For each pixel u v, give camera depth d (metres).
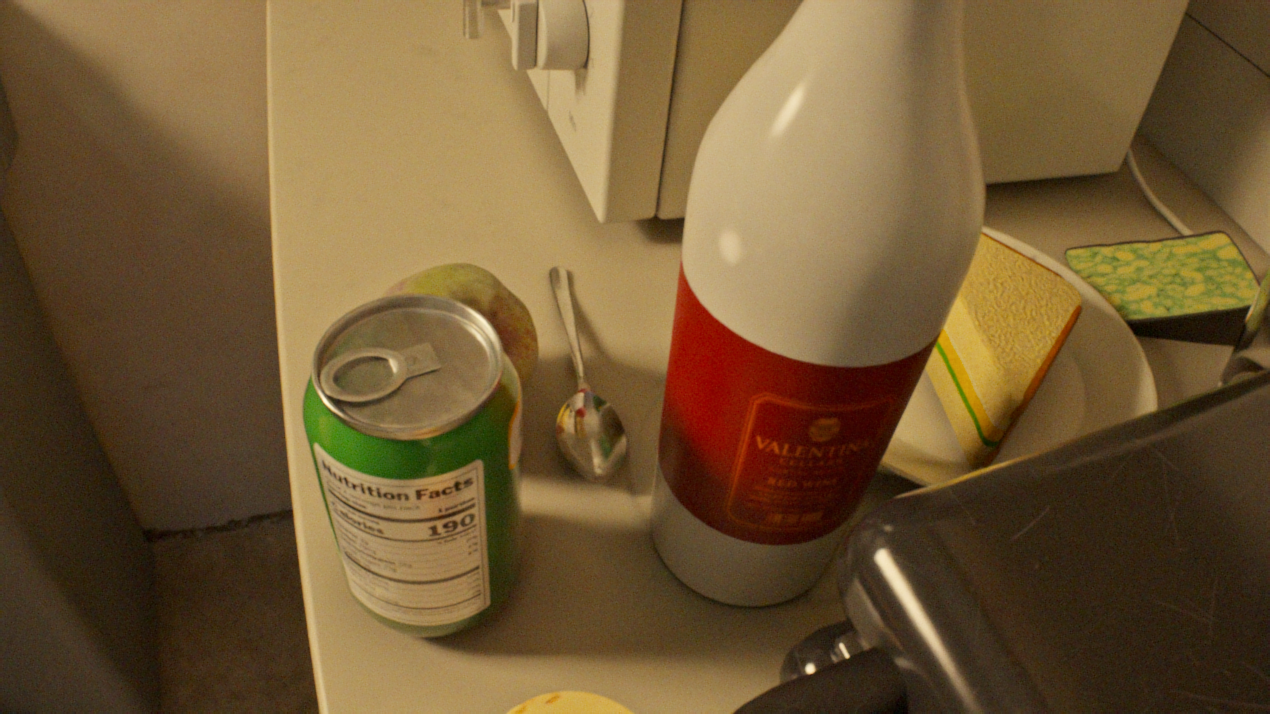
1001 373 0.376
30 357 0.893
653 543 0.369
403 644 0.328
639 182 0.471
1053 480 0.250
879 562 0.236
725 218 0.241
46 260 0.962
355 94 0.586
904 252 0.227
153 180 0.946
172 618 1.262
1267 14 0.525
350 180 0.520
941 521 0.238
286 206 0.499
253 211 1.017
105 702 1.005
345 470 0.259
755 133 0.231
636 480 0.390
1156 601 0.223
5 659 0.892
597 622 0.342
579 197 0.525
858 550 0.244
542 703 0.254
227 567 1.334
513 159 0.546
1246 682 0.206
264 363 1.175
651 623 0.344
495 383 0.265
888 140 0.217
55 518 0.891
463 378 0.270
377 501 0.264
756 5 0.417
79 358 1.069
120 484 1.238
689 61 0.428
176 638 1.240
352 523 0.278
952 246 0.233
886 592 0.232
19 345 0.863
